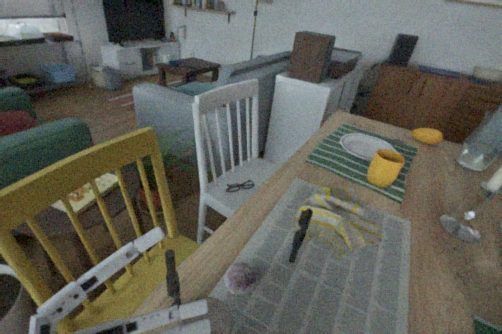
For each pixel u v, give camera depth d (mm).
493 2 2125
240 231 577
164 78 3038
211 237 555
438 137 1009
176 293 393
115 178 1024
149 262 802
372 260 540
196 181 1859
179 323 322
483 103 2134
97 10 3314
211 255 517
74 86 3248
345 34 2846
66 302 216
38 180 484
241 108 1539
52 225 832
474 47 2327
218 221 1556
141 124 1905
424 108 2378
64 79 2940
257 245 547
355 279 499
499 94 2055
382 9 2573
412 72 2300
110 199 957
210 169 1698
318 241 571
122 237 1392
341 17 2796
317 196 658
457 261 558
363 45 2798
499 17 2156
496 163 964
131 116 2659
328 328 418
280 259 523
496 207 733
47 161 1162
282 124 1822
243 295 453
